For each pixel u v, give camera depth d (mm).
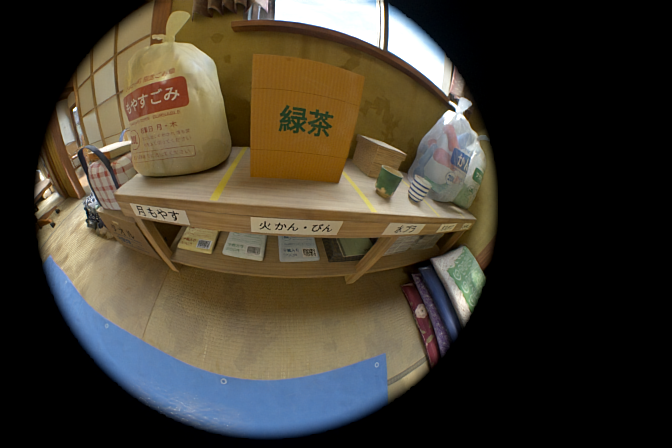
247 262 525
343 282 556
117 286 402
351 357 289
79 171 1654
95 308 265
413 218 267
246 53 348
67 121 1125
